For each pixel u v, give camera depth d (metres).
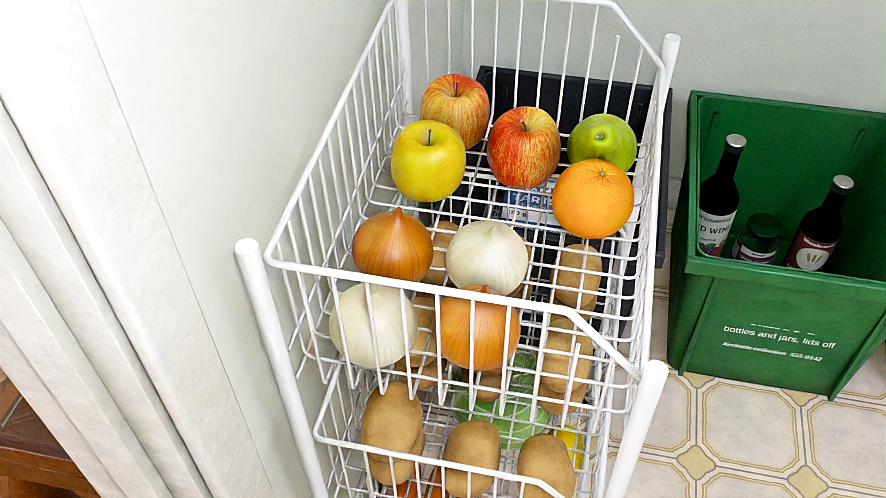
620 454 0.615
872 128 1.331
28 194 0.368
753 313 1.188
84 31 0.361
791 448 1.254
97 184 0.388
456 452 0.836
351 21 0.787
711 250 1.423
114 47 0.409
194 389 0.530
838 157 1.384
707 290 1.169
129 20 0.418
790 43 1.306
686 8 1.300
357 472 1.123
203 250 0.544
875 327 1.147
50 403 0.538
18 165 0.354
